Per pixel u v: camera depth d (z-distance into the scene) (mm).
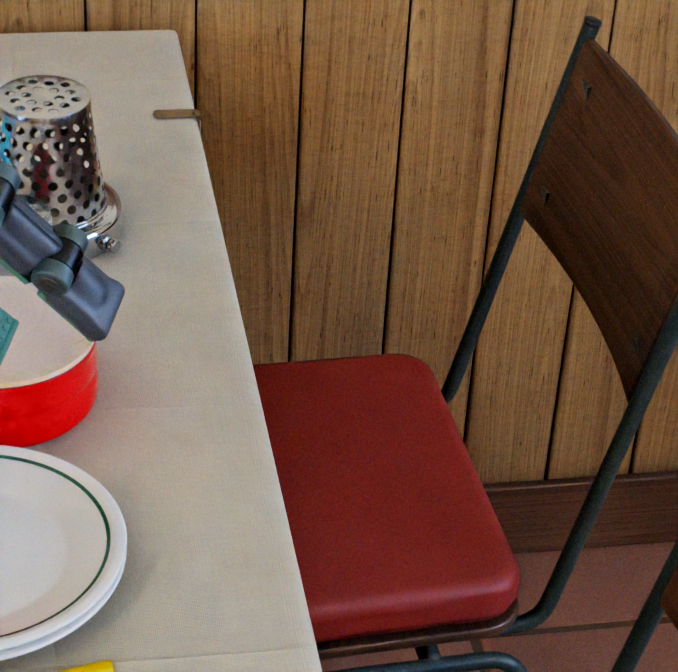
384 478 1770
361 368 1909
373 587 1648
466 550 1696
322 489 1751
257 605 1198
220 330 1438
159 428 1336
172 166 1631
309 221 2058
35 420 1293
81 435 1324
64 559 1198
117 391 1368
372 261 2105
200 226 1556
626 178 1678
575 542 1666
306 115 1980
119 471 1295
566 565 1680
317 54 1940
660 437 2340
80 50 1793
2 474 1254
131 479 1289
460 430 2274
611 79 1711
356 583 1651
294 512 1722
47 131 1532
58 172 1561
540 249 2137
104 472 1293
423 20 1940
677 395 2305
